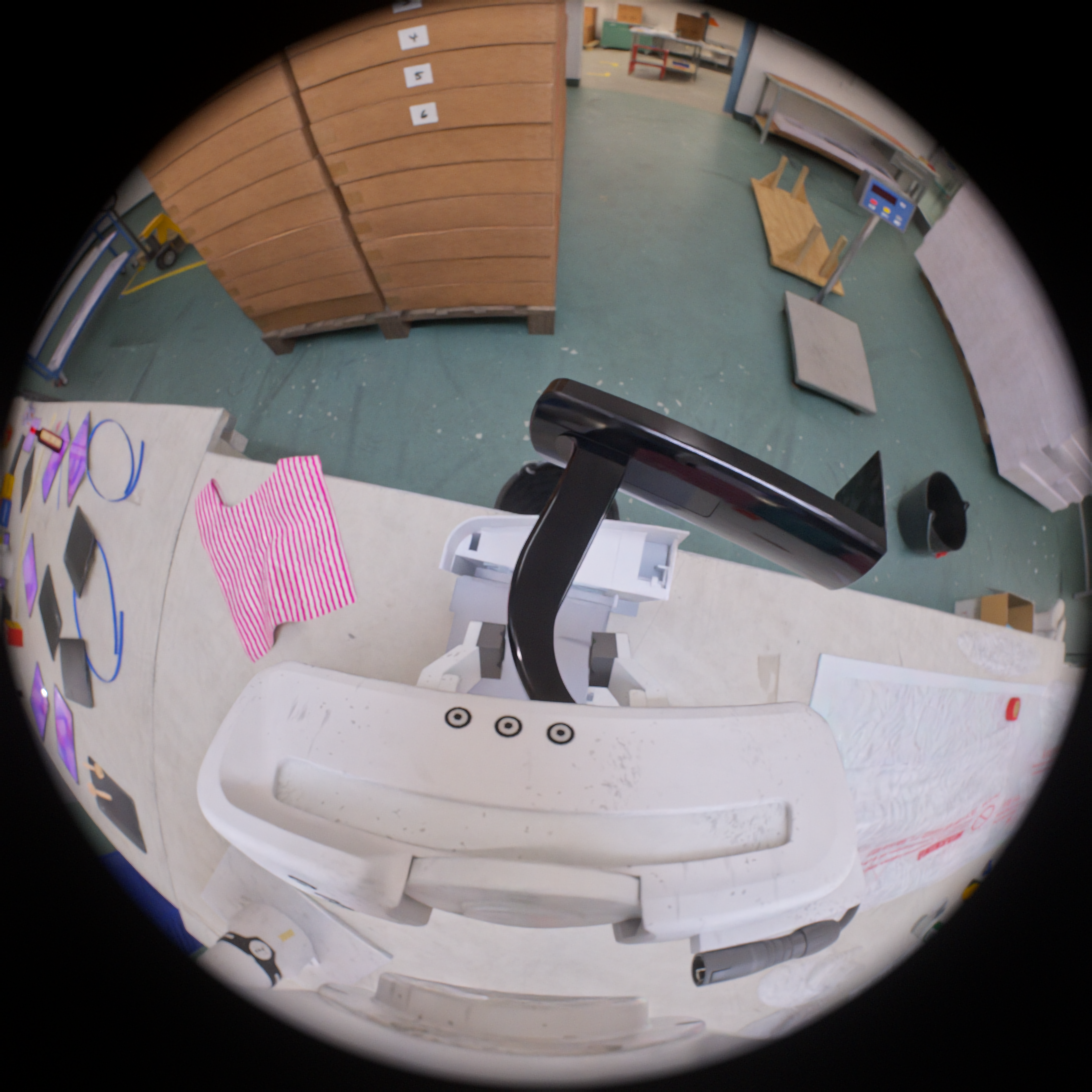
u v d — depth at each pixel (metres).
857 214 1.871
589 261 1.548
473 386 1.393
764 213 1.645
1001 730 0.420
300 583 0.514
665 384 1.399
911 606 0.509
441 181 0.781
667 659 0.501
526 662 0.157
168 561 0.524
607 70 2.608
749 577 0.523
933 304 1.664
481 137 0.647
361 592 0.518
